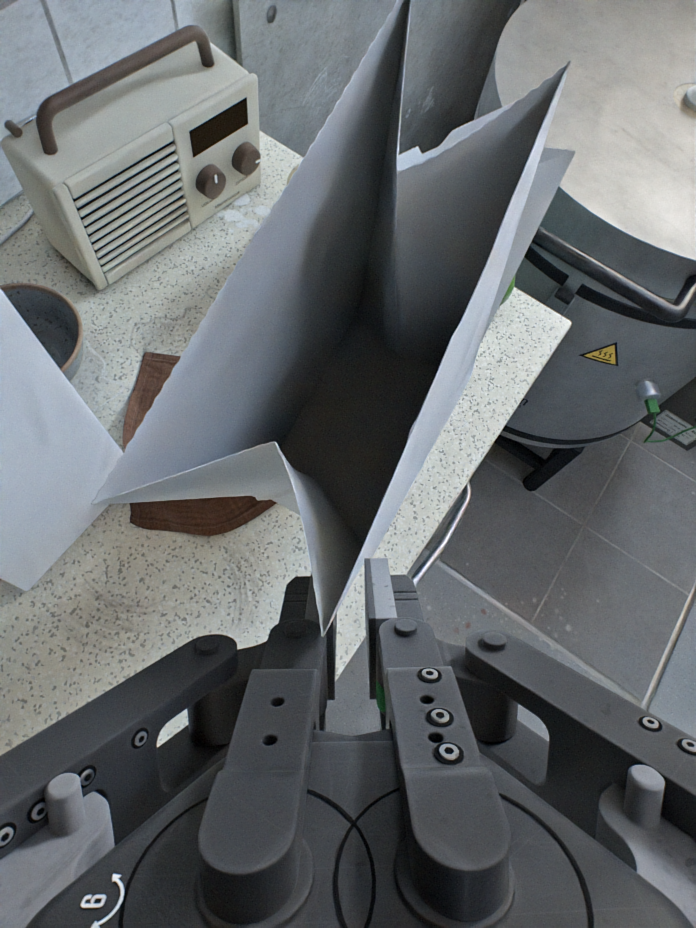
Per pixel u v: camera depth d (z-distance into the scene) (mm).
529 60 869
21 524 417
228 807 76
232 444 205
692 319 852
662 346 919
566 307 886
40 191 488
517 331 615
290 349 210
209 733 122
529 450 1447
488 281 166
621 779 96
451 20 1191
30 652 452
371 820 84
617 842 89
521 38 886
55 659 452
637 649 1409
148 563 486
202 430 161
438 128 1500
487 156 135
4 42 514
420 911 70
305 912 71
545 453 1585
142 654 460
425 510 529
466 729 93
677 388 1117
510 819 83
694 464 1620
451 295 220
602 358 967
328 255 187
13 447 370
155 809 110
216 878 68
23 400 357
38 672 447
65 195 472
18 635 456
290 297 171
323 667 130
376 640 136
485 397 581
